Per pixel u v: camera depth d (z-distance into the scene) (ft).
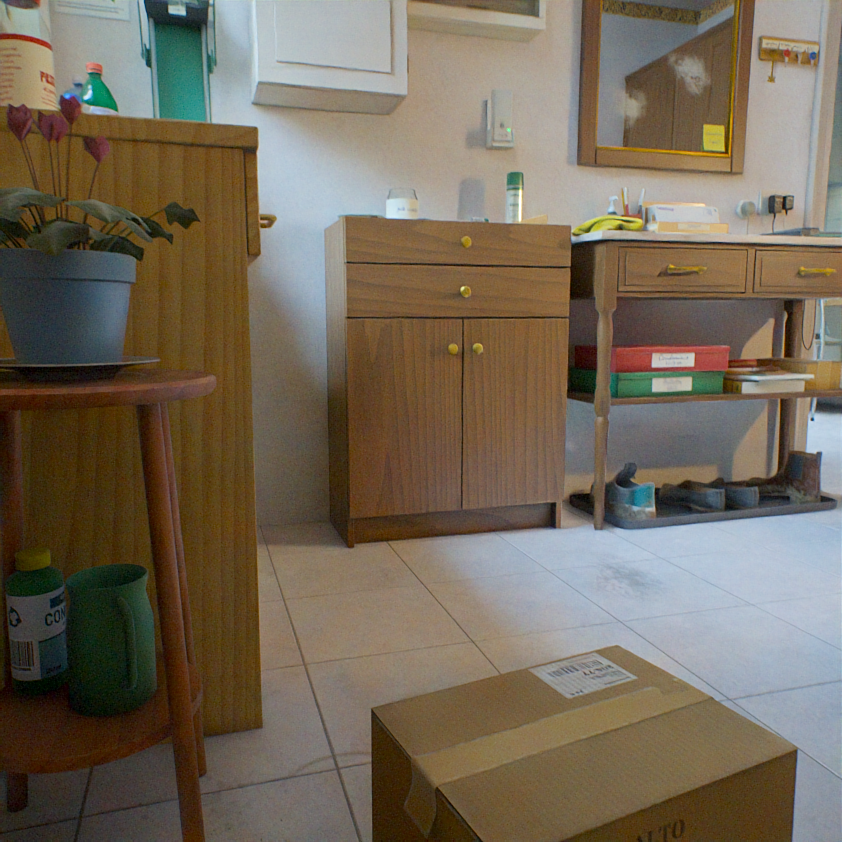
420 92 6.733
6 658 2.780
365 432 5.998
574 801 2.073
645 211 7.366
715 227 7.341
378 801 2.552
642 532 6.611
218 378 3.186
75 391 2.063
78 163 2.922
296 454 6.846
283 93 6.029
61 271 2.224
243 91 6.295
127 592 2.496
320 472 6.936
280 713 3.588
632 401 6.591
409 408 6.080
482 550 6.096
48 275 2.215
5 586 2.620
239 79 6.273
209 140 3.037
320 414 6.861
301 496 6.914
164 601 2.346
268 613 4.801
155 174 3.007
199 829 2.441
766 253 6.745
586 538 6.428
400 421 6.073
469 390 6.215
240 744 3.331
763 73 7.748
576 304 7.480
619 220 6.362
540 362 6.372
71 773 3.133
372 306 5.875
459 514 6.510
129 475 3.133
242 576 3.333
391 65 6.023
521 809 2.039
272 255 6.543
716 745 2.349
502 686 2.713
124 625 2.383
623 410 7.807
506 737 2.381
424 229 5.915
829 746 3.327
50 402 2.039
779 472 7.749
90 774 3.131
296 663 4.105
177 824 2.814
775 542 6.324
